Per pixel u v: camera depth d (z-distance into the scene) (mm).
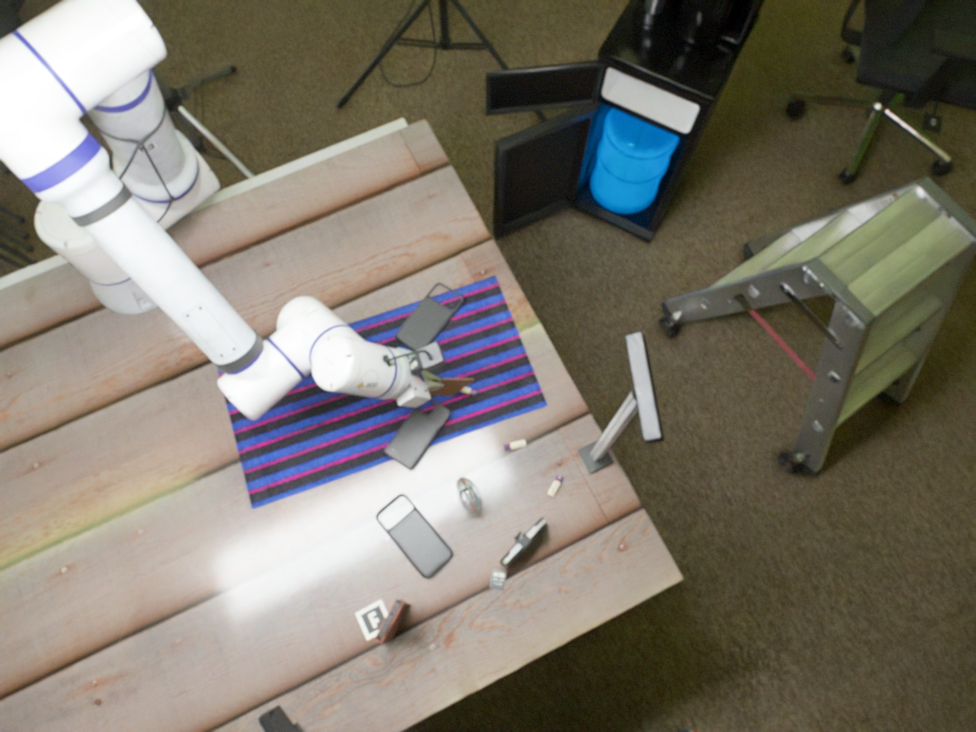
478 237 1744
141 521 1514
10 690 1404
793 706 2087
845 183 2656
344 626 1445
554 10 2963
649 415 1056
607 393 2407
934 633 2155
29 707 1394
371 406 1596
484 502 1529
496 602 1461
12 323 1666
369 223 1757
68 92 931
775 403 2396
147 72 1044
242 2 2974
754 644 2144
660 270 2562
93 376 1623
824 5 2975
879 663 2127
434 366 1354
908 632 2156
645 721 2073
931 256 1736
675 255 2582
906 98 2338
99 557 1489
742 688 2103
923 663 2127
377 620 1449
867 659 2130
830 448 2345
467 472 1551
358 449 1563
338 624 1447
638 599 1464
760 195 2667
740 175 2696
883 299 1697
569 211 2642
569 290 2534
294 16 2949
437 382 1484
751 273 2235
